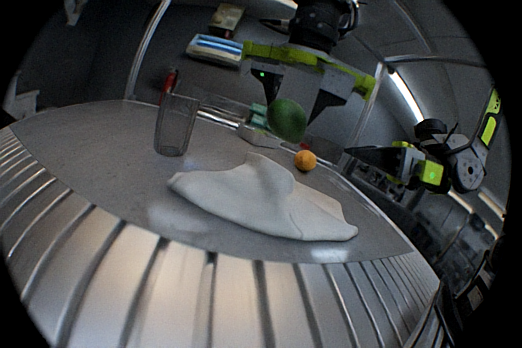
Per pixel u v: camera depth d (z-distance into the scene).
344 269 0.138
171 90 1.177
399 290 0.111
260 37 1.098
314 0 0.067
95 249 0.057
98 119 0.227
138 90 1.216
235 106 1.439
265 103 1.469
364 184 1.081
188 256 0.097
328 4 0.066
